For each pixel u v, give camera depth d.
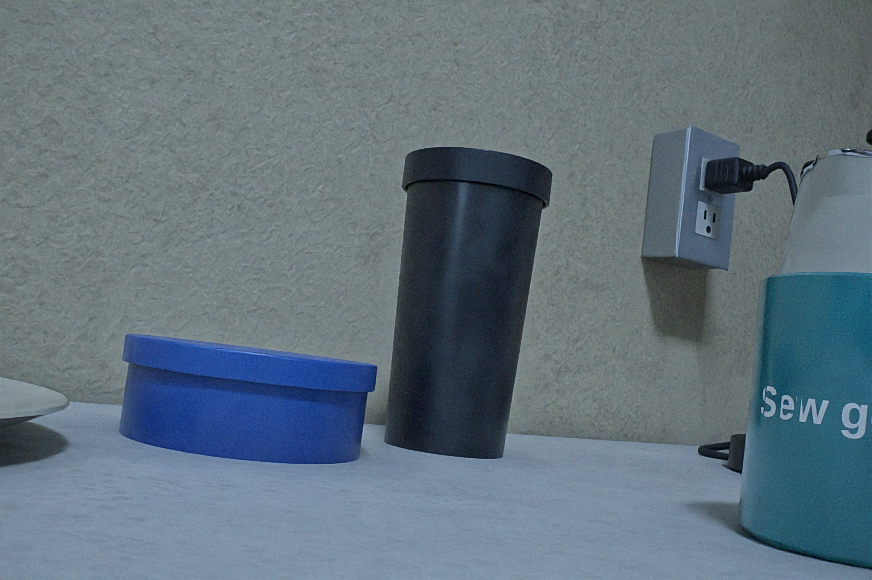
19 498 0.218
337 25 0.585
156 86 0.515
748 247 0.853
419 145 0.625
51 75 0.481
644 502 0.364
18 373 0.473
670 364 0.787
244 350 0.348
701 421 0.814
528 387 0.688
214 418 0.339
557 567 0.222
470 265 0.451
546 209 0.697
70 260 0.489
